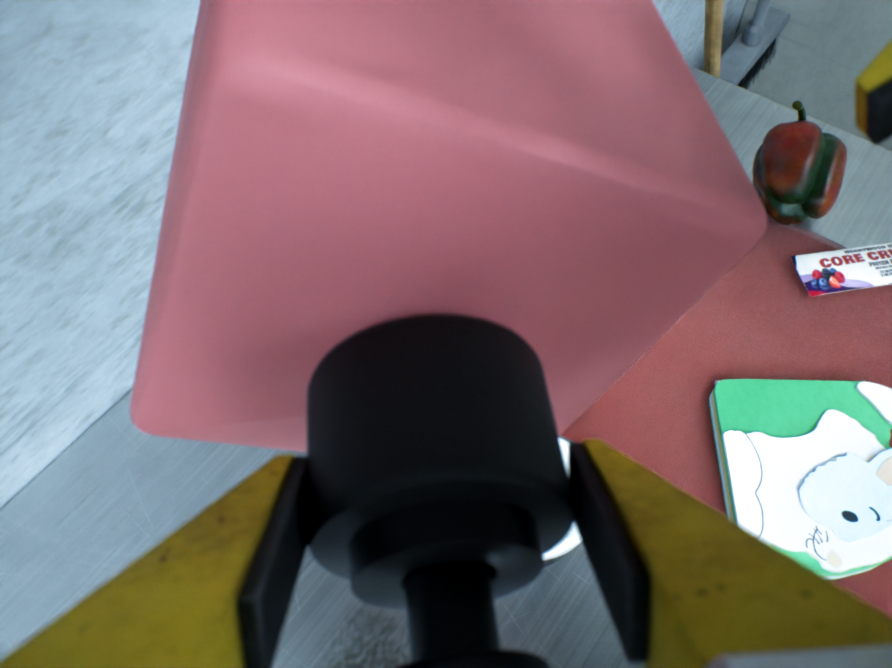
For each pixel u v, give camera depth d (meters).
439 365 0.091
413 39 0.090
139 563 0.073
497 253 0.095
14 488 0.564
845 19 1.510
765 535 0.512
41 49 0.409
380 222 0.089
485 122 0.086
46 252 0.479
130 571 0.072
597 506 0.084
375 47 0.085
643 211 0.097
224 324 0.102
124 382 0.604
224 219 0.089
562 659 0.494
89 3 0.418
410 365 0.091
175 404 0.118
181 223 0.091
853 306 0.636
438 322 0.095
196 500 0.559
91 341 0.551
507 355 0.096
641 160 0.096
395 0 0.094
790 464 0.539
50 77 0.421
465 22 0.098
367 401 0.090
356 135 0.082
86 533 0.548
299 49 0.078
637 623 0.071
